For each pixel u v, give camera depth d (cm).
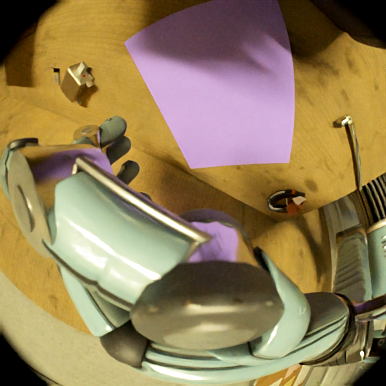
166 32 6.9
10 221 6.6
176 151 23.1
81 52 6.9
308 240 46.3
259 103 12.6
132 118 18.2
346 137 11.6
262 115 13.8
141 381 6.5
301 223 47.4
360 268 8.0
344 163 15.1
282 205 29.7
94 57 8.4
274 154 18.1
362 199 31.5
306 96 10.3
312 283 37.7
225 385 9.9
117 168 21.1
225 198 30.6
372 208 25.3
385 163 9.3
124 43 7.4
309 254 43.0
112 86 13.2
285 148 16.6
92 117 17.9
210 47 8.3
